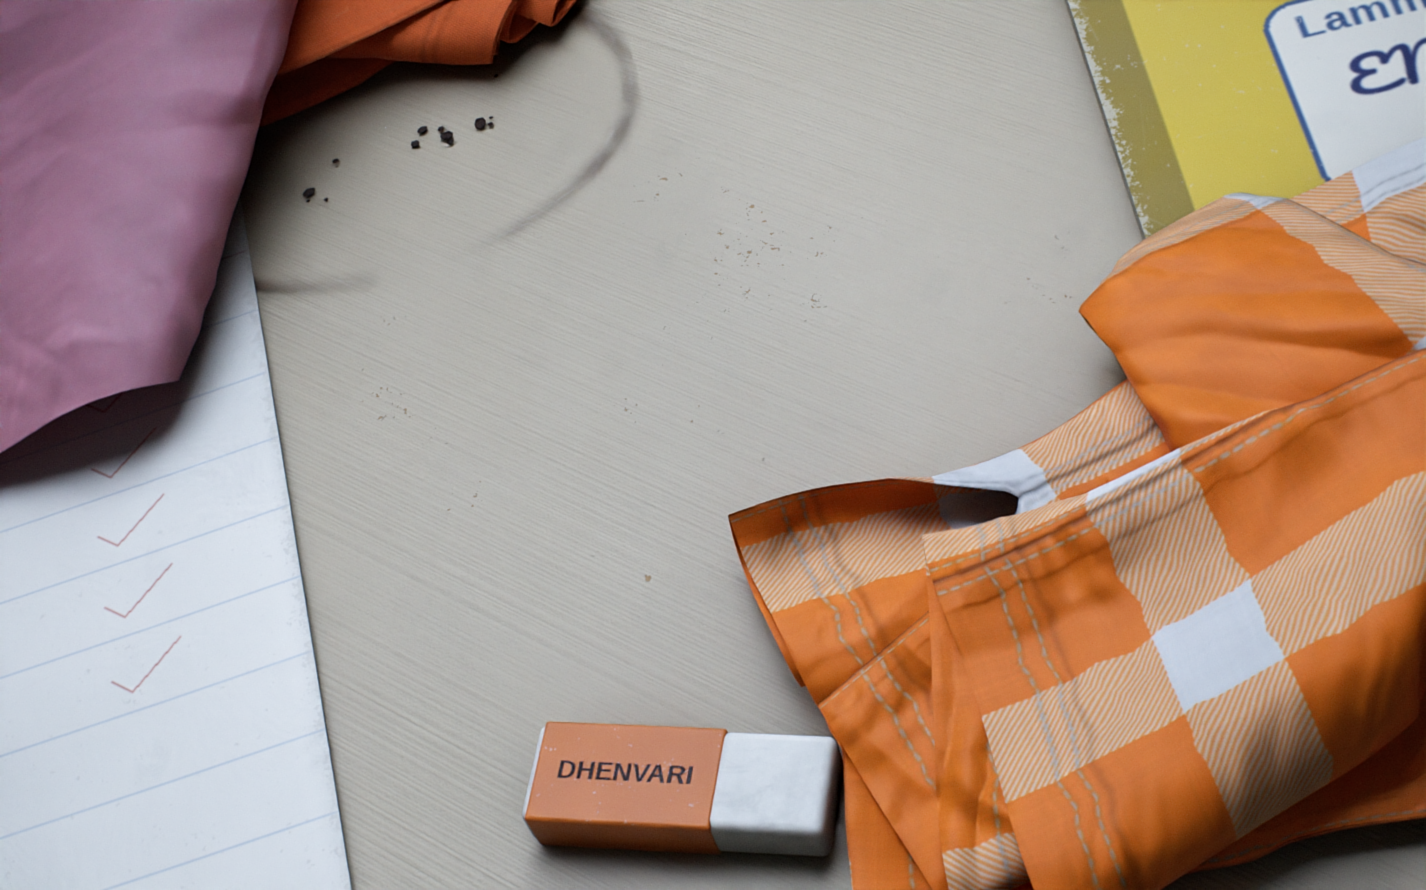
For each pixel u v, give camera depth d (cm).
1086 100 57.4
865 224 56.6
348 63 63.4
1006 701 46.7
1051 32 58.9
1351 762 44.1
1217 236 51.4
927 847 46.4
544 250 58.4
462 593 53.0
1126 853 44.0
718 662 50.5
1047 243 55.1
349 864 49.6
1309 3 56.8
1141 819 44.0
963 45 59.3
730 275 56.6
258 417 57.1
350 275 59.4
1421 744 45.0
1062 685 46.4
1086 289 54.1
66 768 52.5
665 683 50.5
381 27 61.9
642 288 57.0
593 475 54.1
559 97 61.4
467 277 58.5
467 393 56.3
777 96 59.7
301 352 58.2
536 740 50.3
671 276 57.0
